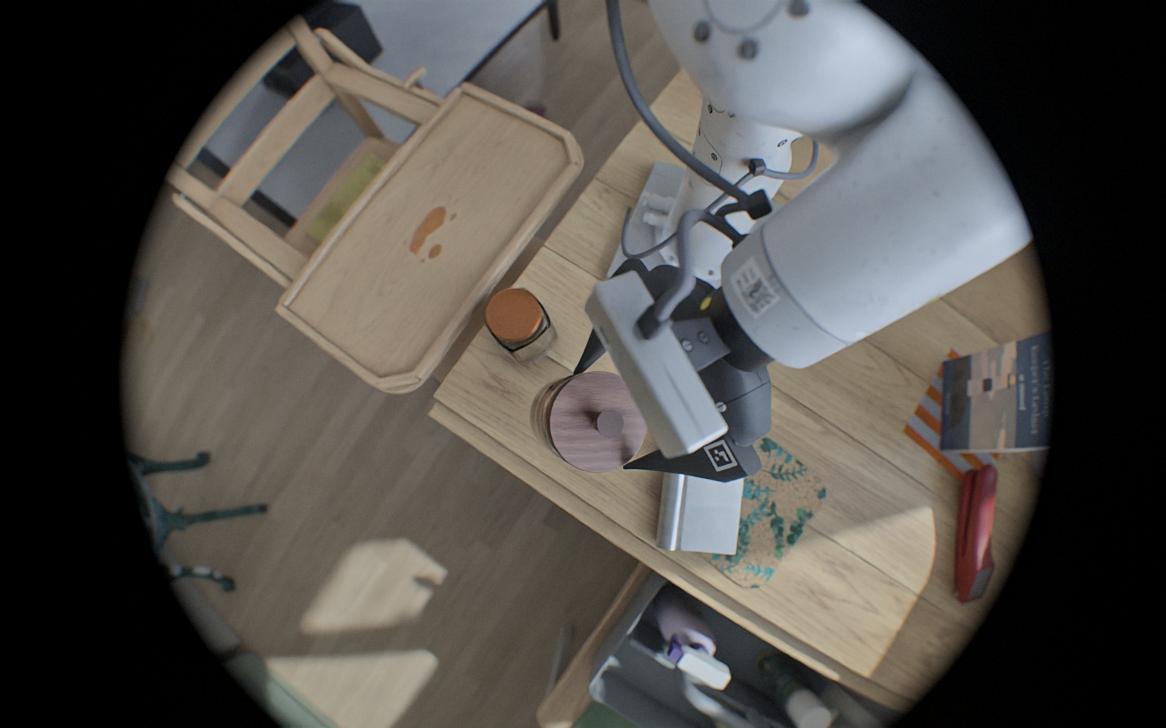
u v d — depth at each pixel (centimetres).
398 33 128.2
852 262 14.9
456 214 57.9
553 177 58.4
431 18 128.8
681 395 18.2
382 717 112.8
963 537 46.6
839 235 14.9
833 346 18.3
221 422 130.1
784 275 17.1
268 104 125.6
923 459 50.0
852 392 51.8
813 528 49.5
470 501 123.5
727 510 49.1
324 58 63.6
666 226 49.7
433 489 124.4
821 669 48.6
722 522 48.8
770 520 49.1
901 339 52.7
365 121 79.7
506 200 58.0
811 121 13.1
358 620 118.2
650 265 53.6
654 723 64.0
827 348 18.4
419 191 58.8
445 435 127.0
